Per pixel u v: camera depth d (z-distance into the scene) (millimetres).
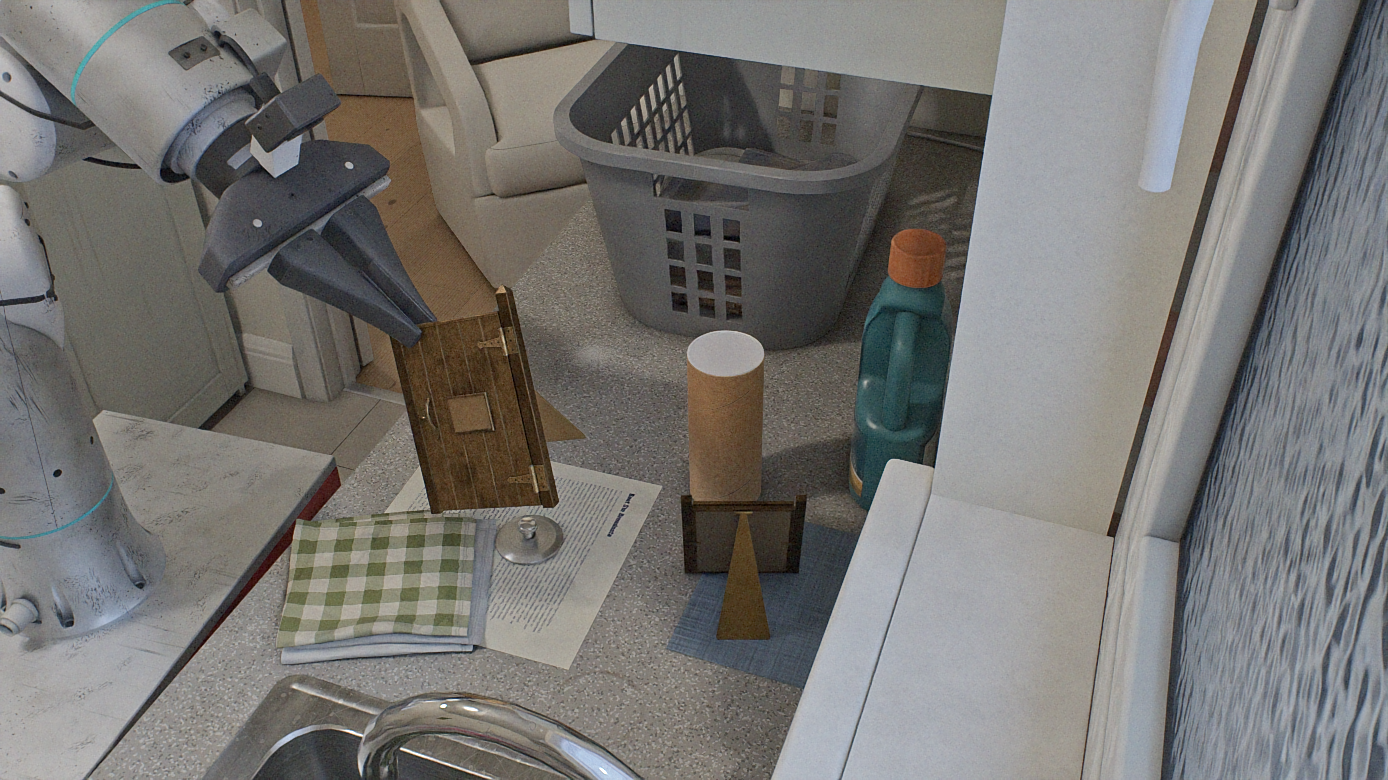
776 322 1455
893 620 717
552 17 3240
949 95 1909
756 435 1229
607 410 1406
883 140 1340
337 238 834
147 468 1373
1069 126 625
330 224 830
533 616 1166
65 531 1134
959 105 1913
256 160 800
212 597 1222
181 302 2615
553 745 634
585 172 1417
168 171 842
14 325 1016
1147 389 698
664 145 1692
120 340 2469
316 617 1148
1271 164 493
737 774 1028
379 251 833
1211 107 594
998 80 624
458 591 1177
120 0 779
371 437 2772
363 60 4082
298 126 752
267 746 1052
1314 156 480
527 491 808
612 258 1495
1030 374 720
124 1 780
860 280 1612
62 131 842
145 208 2458
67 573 1158
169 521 1307
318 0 3970
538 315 1556
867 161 1303
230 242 768
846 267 1444
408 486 1309
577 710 1081
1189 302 619
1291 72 470
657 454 1346
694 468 1258
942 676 685
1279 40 504
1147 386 697
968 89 811
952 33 793
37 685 1139
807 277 1403
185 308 2630
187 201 2556
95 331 2400
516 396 795
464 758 1040
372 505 1287
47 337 1057
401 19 3179
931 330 1180
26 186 2174
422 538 1230
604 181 1386
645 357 1485
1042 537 768
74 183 2274
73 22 772
